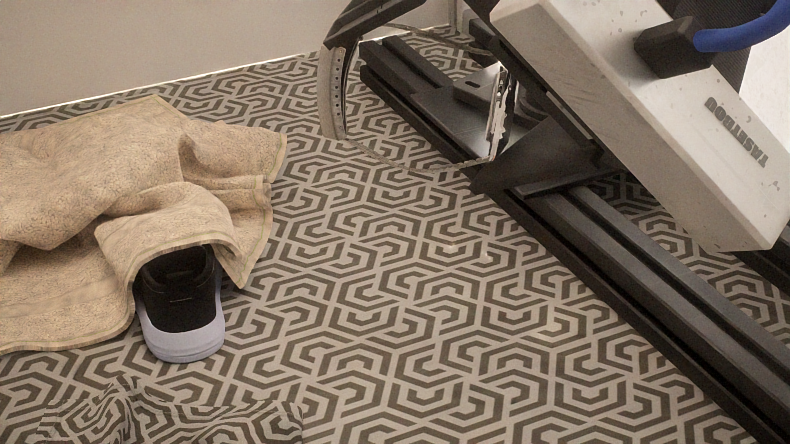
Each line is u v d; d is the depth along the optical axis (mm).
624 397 751
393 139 1047
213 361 787
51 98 1108
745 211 298
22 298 844
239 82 1151
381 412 742
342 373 775
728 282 856
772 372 706
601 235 836
